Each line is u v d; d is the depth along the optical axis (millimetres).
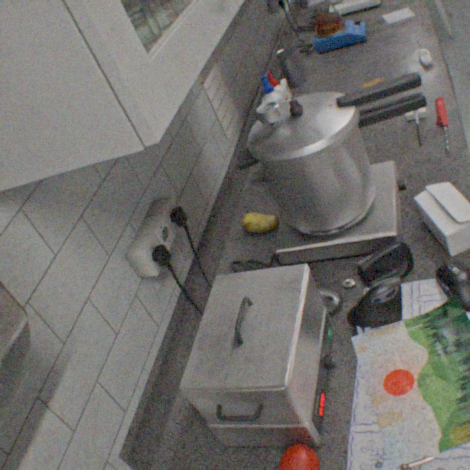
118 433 899
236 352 804
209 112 1450
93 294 903
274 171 1068
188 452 927
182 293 1154
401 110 1031
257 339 806
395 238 1051
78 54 521
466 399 772
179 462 917
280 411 763
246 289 903
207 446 921
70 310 844
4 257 736
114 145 590
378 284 940
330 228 1109
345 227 1120
